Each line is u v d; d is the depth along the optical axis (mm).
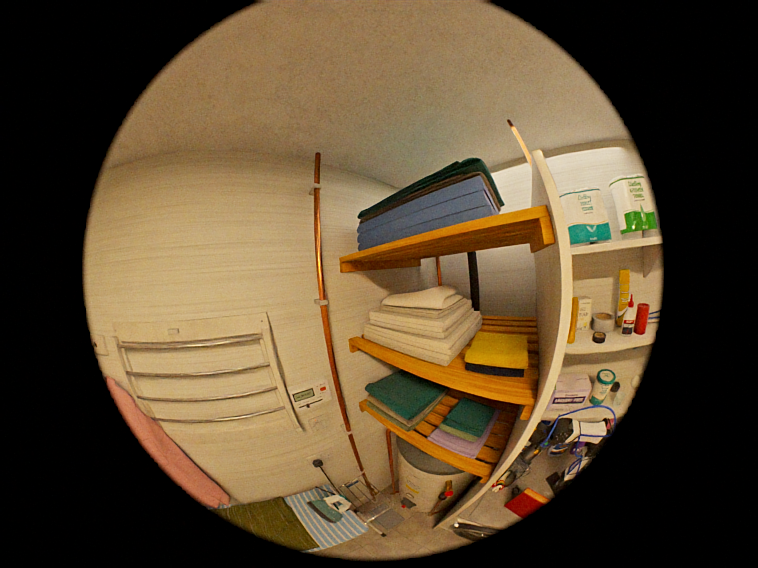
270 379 406
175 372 195
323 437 466
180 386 191
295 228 520
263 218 450
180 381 198
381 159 616
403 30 91
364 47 142
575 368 284
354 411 583
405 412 421
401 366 391
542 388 129
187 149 229
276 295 465
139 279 153
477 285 680
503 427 282
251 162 411
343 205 649
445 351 346
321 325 551
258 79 157
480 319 508
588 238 227
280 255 483
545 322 234
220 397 260
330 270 594
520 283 574
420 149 550
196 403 210
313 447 425
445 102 303
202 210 314
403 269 849
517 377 213
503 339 317
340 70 203
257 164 426
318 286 505
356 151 549
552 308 175
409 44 129
